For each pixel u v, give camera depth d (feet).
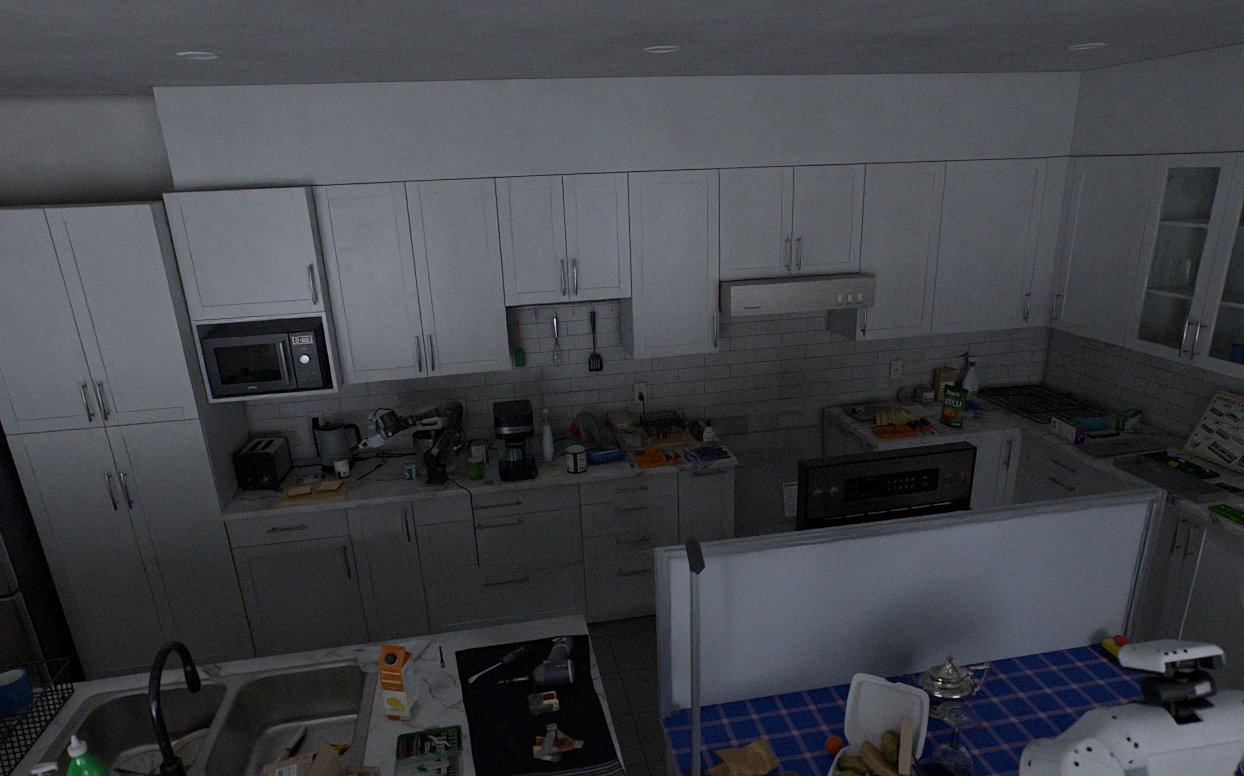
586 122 11.413
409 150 11.056
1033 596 7.909
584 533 12.506
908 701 6.716
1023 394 14.727
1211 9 7.427
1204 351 10.914
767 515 14.800
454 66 9.420
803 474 9.902
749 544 6.981
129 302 10.121
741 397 14.445
